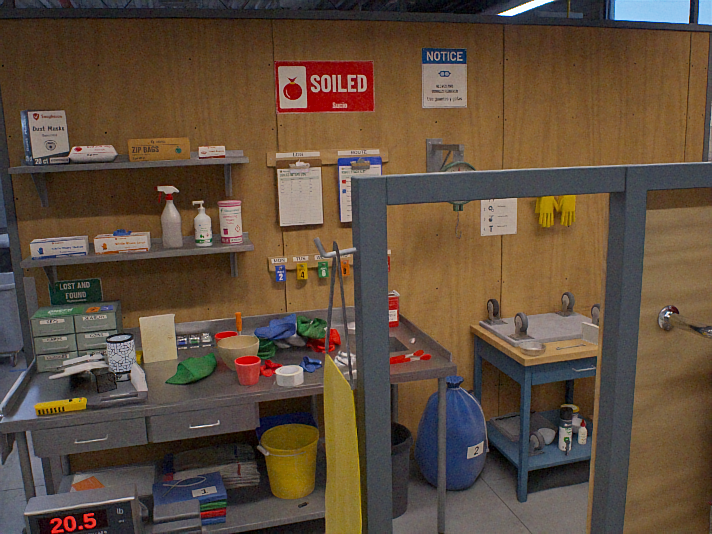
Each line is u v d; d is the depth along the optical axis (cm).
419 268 340.2
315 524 304.1
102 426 235.5
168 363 283.4
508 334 327.0
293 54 302.1
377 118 318.8
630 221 95.4
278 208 310.6
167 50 286.9
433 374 268.3
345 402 85.3
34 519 136.1
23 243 285.8
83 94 281.0
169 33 285.8
